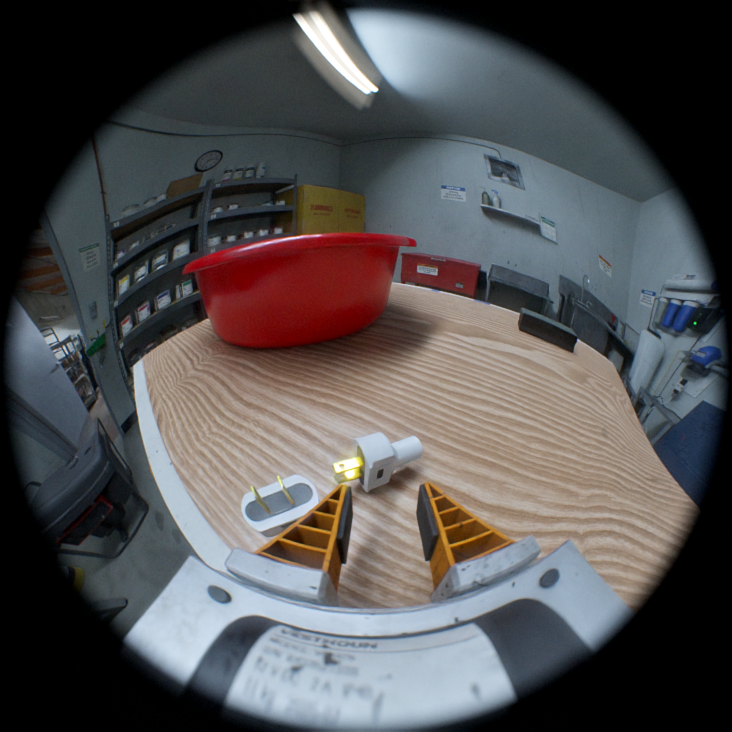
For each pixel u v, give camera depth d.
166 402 0.182
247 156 1.030
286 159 1.473
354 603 0.062
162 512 0.566
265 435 0.165
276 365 0.252
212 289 0.217
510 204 1.459
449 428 0.176
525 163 0.813
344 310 0.267
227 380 0.224
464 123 0.646
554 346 0.332
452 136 1.125
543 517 0.089
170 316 1.325
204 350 0.286
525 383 0.228
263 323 0.241
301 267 0.208
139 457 0.806
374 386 0.223
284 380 0.228
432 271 1.909
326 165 1.985
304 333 0.261
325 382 0.227
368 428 0.177
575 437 0.145
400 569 0.084
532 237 1.533
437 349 0.291
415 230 2.271
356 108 0.699
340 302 0.257
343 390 0.217
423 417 0.187
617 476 0.060
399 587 0.072
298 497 0.088
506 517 0.102
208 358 0.266
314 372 0.241
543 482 0.116
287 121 0.781
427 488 0.083
